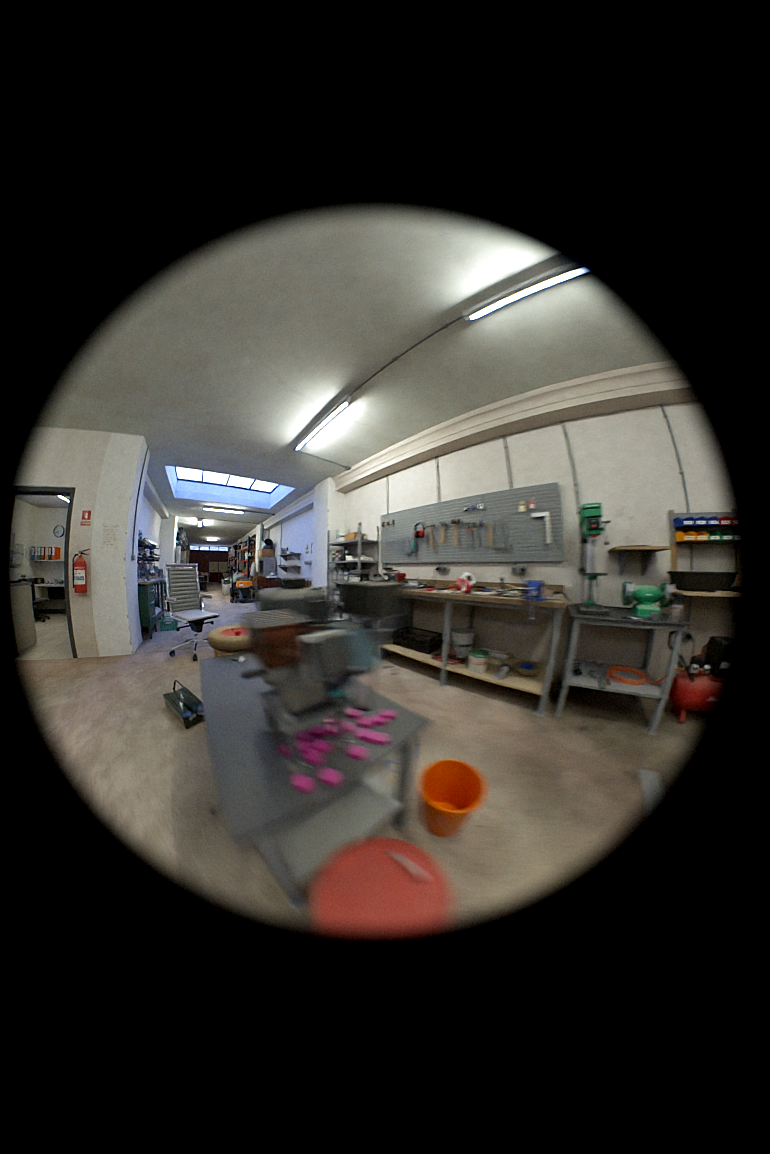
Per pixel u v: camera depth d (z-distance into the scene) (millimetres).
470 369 1345
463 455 2306
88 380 683
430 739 1147
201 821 454
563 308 579
